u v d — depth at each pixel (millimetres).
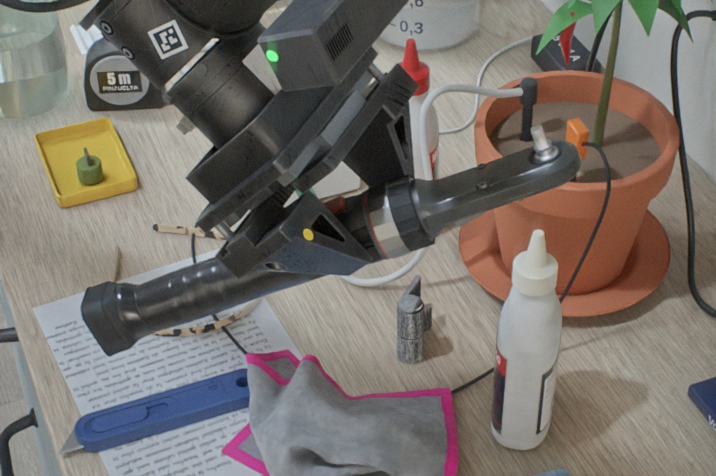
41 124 1314
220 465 1001
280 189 684
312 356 1032
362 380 1062
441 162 1263
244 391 1037
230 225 676
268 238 651
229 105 655
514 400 973
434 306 1122
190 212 1214
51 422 1034
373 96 684
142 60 658
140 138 1296
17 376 2319
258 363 1040
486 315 1114
